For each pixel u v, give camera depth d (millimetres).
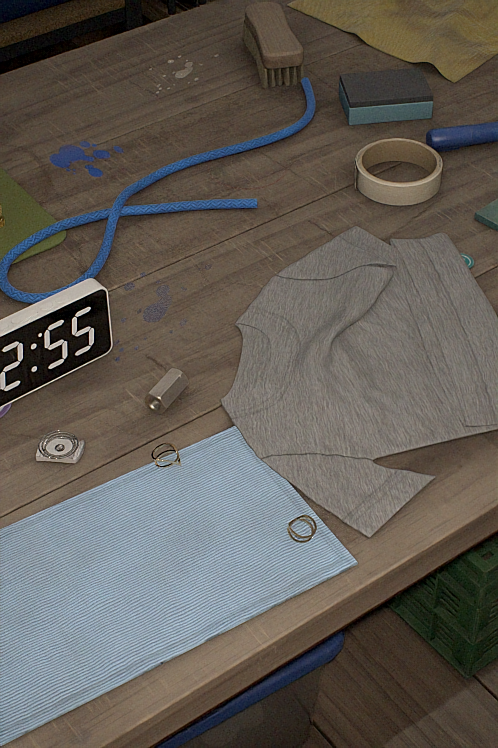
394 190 1248
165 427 1039
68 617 898
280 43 1415
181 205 1250
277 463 1001
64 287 1155
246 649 880
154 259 1201
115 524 960
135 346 1112
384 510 967
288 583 917
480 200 1265
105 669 866
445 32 1489
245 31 1492
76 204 1268
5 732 831
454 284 1158
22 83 1441
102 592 913
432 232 1228
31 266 1196
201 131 1363
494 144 1338
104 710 846
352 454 1010
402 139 1303
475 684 1511
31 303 1153
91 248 1215
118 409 1055
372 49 1488
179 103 1406
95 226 1241
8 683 858
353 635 1564
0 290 1170
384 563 933
